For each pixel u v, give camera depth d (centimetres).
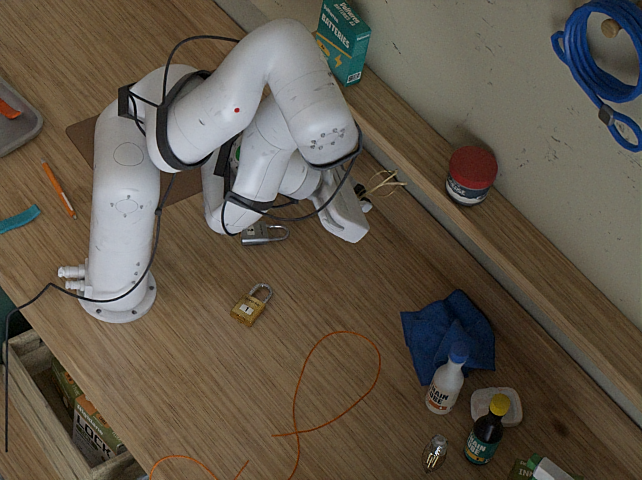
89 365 233.8
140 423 227.2
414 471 221.7
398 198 246.9
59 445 295.5
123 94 222.8
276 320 239.2
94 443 298.8
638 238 200.2
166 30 280.4
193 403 229.5
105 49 277.1
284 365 233.8
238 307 238.8
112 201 218.5
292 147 223.6
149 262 230.0
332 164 215.4
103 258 230.5
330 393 230.5
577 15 185.5
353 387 231.2
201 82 217.6
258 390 230.9
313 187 236.1
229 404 229.3
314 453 223.8
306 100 202.5
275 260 246.7
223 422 227.3
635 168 195.4
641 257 201.1
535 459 193.2
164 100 212.8
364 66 239.5
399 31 228.9
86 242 249.0
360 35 228.5
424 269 245.5
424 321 236.0
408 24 226.2
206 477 221.3
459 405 228.9
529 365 233.5
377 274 244.9
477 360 231.4
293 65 204.0
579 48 190.3
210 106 206.8
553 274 213.3
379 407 228.8
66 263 246.2
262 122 222.5
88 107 268.0
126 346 236.1
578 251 212.5
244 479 221.1
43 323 238.8
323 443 224.9
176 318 239.4
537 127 209.8
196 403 229.5
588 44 194.0
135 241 226.5
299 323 238.8
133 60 275.4
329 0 232.9
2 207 253.6
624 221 201.4
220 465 222.6
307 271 245.3
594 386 222.5
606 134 197.8
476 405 227.0
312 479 221.0
